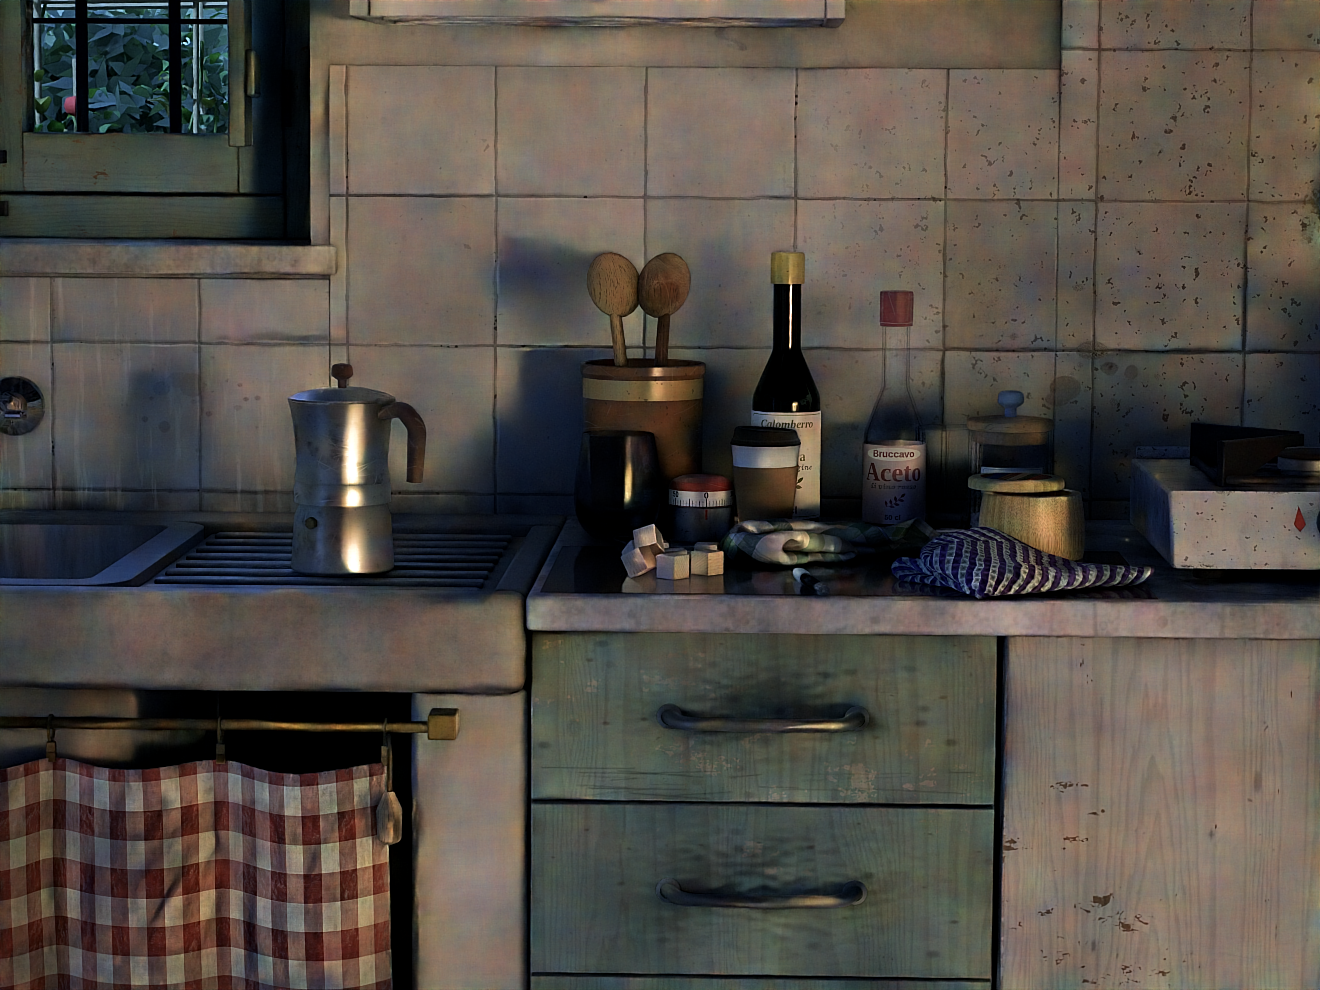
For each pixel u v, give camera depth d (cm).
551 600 279.6
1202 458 312.8
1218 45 332.5
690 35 334.9
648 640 283.2
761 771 284.1
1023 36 334.0
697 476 316.7
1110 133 333.8
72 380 339.6
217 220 353.6
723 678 283.3
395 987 346.3
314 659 280.7
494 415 338.6
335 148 336.3
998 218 335.0
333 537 294.7
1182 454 319.9
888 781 283.8
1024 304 335.8
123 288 338.4
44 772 283.8
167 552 306.9
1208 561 289.0
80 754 286.4
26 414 329.3
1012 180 334.5
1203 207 334.2
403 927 345.6
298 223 353.4
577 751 284.4
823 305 336.4
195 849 283.6
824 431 337.8
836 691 283.1
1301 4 331.8
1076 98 333.5
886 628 278.9
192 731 320.9
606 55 335.3
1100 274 335.3
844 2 309.5
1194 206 334.3
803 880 284.9
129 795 280.9
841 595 280.9
